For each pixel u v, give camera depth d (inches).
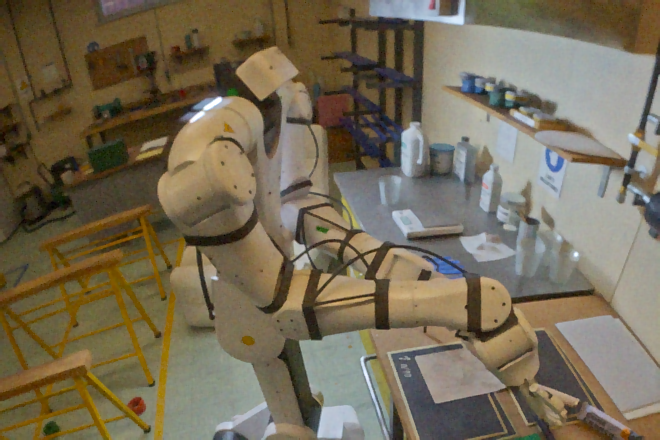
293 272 26.98
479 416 37.37
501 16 25.53
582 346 42.50
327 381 87.69
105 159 98.87
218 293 31.67
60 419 83.71
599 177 41.77
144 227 94.41
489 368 27.07
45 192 156.17
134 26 112.67
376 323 26.75
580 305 46.81
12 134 126.01
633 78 30.31
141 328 100.19
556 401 28.40
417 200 62.08
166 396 86.47
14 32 89.64
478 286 24.42
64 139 140.45
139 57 115.80
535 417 36.91
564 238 52.55
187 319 94.75
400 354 41.79
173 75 137.49
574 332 43.76
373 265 31.99
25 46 97.43
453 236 55.26
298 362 43.60
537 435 36.06
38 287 67.08
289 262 26.54
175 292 88.21
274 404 44.90
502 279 49.35
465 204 61.48
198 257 28.23
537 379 39.87
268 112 25.07
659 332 40.60
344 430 62.62
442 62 66.48
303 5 127.39
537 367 28.13
